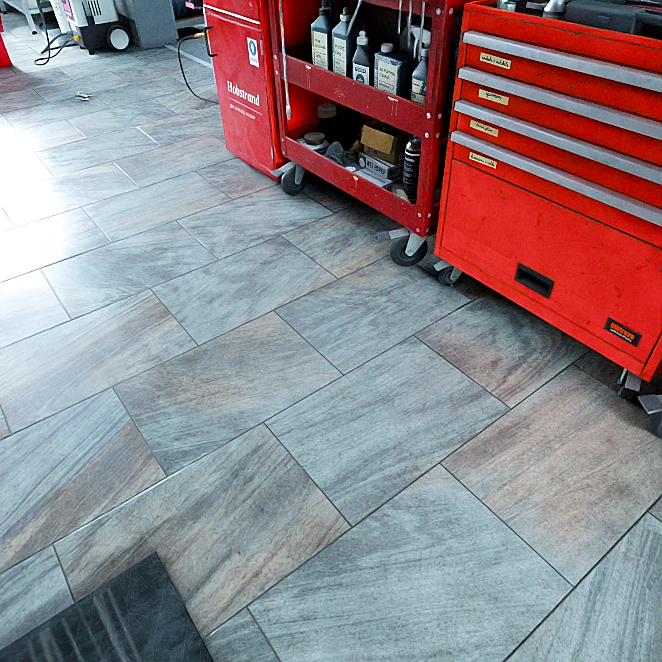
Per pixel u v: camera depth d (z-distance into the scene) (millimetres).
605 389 1356
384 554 1052
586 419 1286
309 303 1648
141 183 2291
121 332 1569
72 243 1944
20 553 1073
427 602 983
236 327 1574
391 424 1291
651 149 1015
